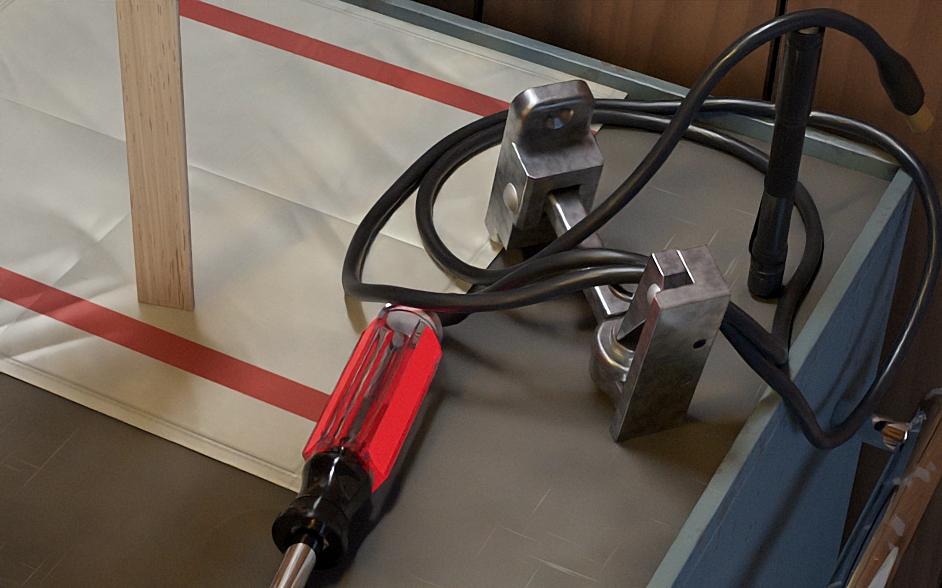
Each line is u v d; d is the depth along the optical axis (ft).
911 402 3.709
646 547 2.728
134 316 3.021
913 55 3.327
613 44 3.584
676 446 2.872
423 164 3.285
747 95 3.516
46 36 3.550
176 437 2.839
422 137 3.379
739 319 2.785
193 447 2.826
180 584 2.647
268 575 2.664
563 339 3.029
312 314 3.041
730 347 3.031
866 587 3.027
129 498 2.756
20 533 2.702
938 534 3.848
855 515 3.916
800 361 2.965
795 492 3.248
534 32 3.647
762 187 3.323
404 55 3.553
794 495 3.248
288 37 3.580
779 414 2.928
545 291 2.792
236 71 3.497
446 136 3.345
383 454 2.731
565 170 2.969
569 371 2.978
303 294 3.073
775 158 2.962
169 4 2.715
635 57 3.578
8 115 3.376
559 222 2.977
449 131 3.394
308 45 3.564
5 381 2.914
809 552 3.562
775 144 2.951
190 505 2.751
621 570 2.696
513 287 2.859
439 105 3.448
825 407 3.250
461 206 3.247
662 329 2.675
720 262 3.177
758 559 3.140
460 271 3.081
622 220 3.245
